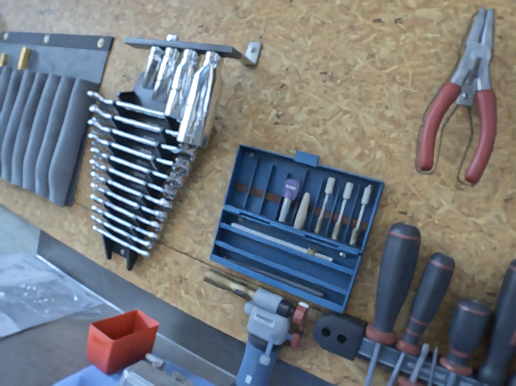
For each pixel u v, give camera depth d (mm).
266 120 409
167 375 349
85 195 530
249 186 405
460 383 295
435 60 336
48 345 382
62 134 511
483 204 314
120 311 512
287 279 381
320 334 349
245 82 423
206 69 363
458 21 327
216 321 426
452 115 328
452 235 324
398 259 306
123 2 518
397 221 347
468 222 319
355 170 366
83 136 534
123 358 378
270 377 411
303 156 370
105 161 495
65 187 523
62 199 524
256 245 405
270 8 413
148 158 449
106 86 522
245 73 423
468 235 318
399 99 350
